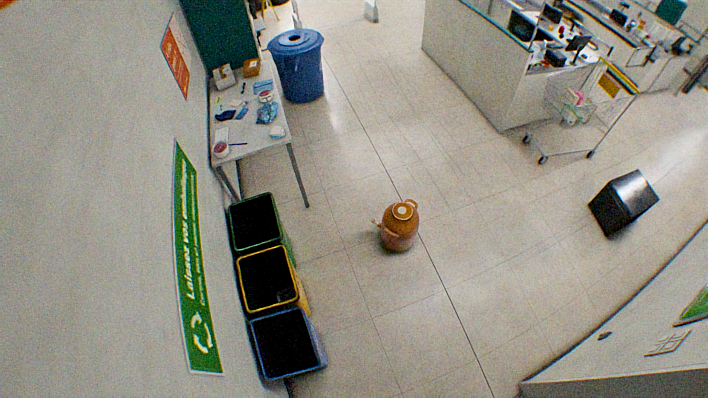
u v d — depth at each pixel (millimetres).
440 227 2528
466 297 2197
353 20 4577
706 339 626
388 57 3894
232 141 1974
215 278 1395
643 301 1623
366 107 3338
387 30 4345
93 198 616
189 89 1788
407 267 2358
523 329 2015
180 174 1318
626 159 2870
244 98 2220
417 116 3238
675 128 3209
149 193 963
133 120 936
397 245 2283
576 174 2768
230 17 2099
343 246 2476
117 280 629
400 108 3313
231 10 2051
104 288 564
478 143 3012
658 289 1596
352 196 2724
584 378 1119
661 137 3090
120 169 789
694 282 1154
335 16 4709
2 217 319
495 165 2855
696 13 3558
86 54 647
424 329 2091
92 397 386
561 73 2540
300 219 2622
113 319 556
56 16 502
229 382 1052
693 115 3419
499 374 1853
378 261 2396
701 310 804
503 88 2733
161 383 632
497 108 2951
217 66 2423
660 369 693
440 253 2405
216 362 1014
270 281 2151
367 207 2659
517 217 2538
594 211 2467
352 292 2271
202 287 1183
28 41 409
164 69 1357
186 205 1297
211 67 2405
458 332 2058
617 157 2888
